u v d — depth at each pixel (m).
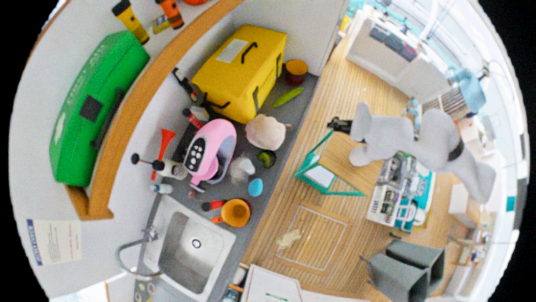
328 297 1.313
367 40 1.554
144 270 0.616
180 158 0.747
